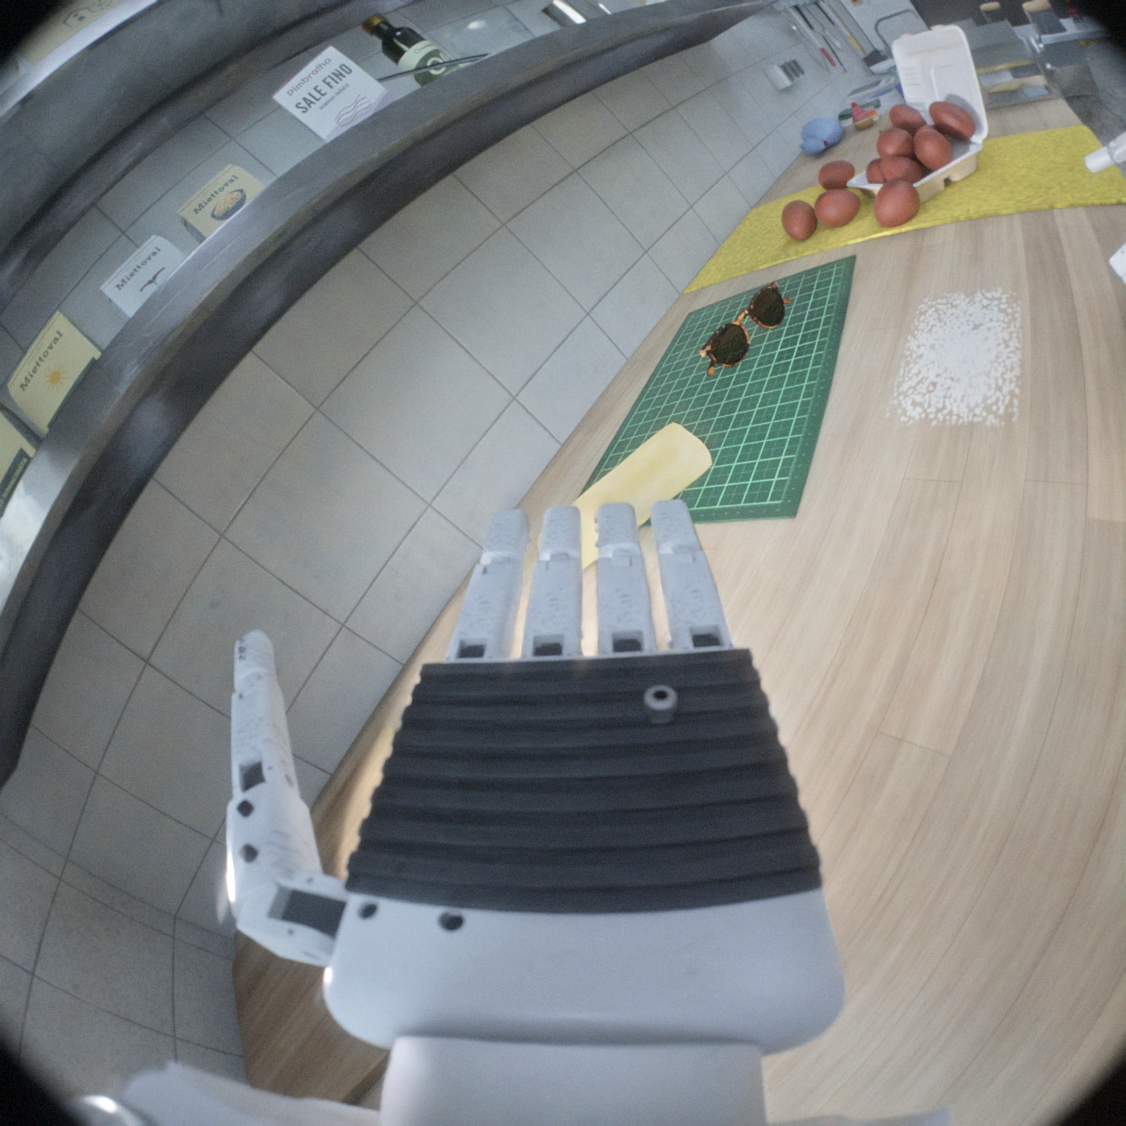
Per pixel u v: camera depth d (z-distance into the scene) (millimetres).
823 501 352
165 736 506
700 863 63
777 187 942
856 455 353
